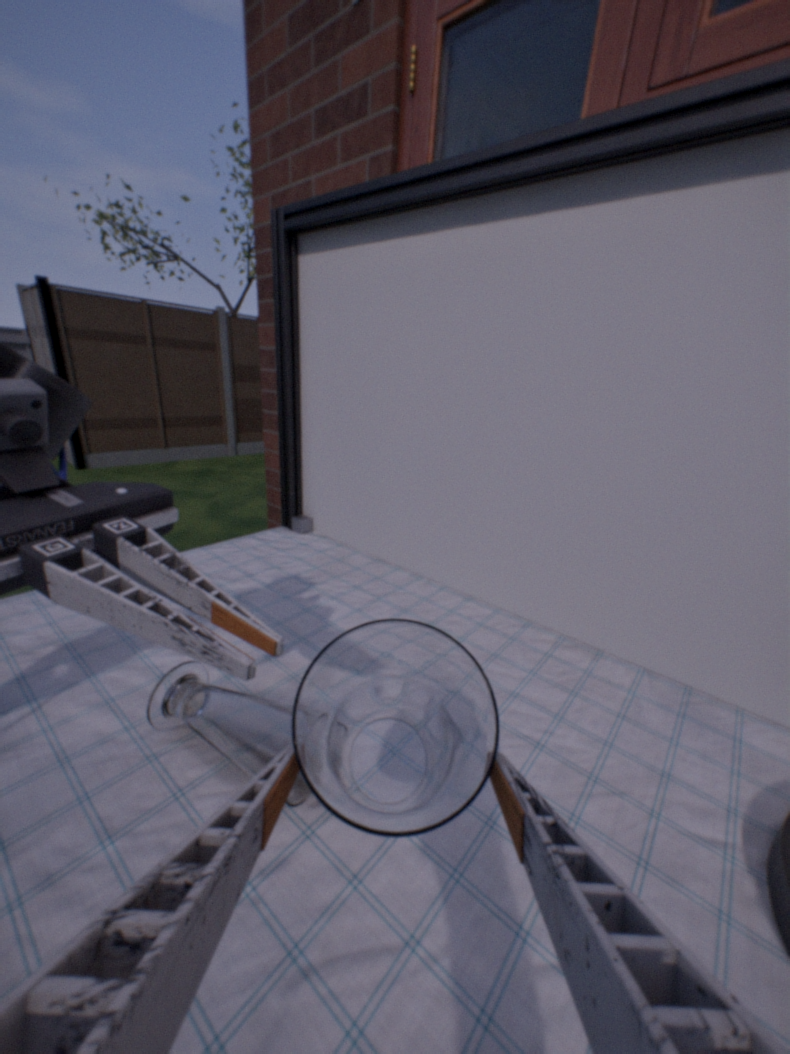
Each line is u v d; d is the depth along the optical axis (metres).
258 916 0.320
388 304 0.779
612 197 0.529
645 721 0.537
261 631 0.212
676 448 0.548
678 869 0.372
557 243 0.580
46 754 0.436
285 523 1.092
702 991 0.071
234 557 0.909
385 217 0.740
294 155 1.227
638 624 0.630
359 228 0.780
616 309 0.554
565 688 0.585
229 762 0.441
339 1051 0.259
